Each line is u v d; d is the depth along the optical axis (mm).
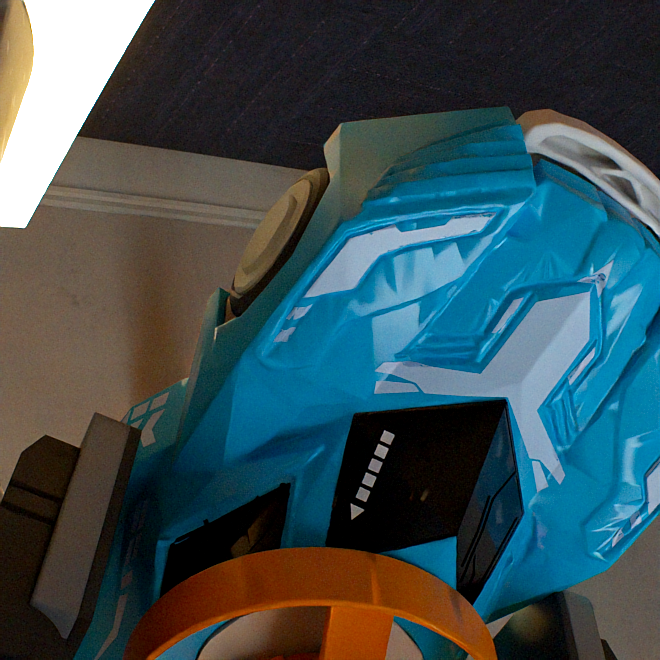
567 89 2073
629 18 1862
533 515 140
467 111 134
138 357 1863
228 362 126
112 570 143
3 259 1794
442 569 124
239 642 129
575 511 139
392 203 120
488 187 122
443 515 124
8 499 120
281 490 129
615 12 1838
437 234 121
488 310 126
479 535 128
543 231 124
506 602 147
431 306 126
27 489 123
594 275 125
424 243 122
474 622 123
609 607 2232
